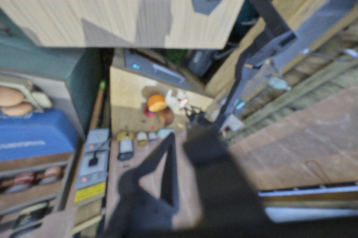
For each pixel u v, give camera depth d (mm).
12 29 350
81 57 448
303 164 730
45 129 299
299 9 386
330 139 642
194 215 622
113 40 368
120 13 322
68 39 324
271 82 791
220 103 809
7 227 295
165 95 487
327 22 549
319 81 649
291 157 781
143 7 330
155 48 1002
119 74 324
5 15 386
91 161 399
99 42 358
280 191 827
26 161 443
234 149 1161
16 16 259
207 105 749
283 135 823
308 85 686
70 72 351
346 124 600
